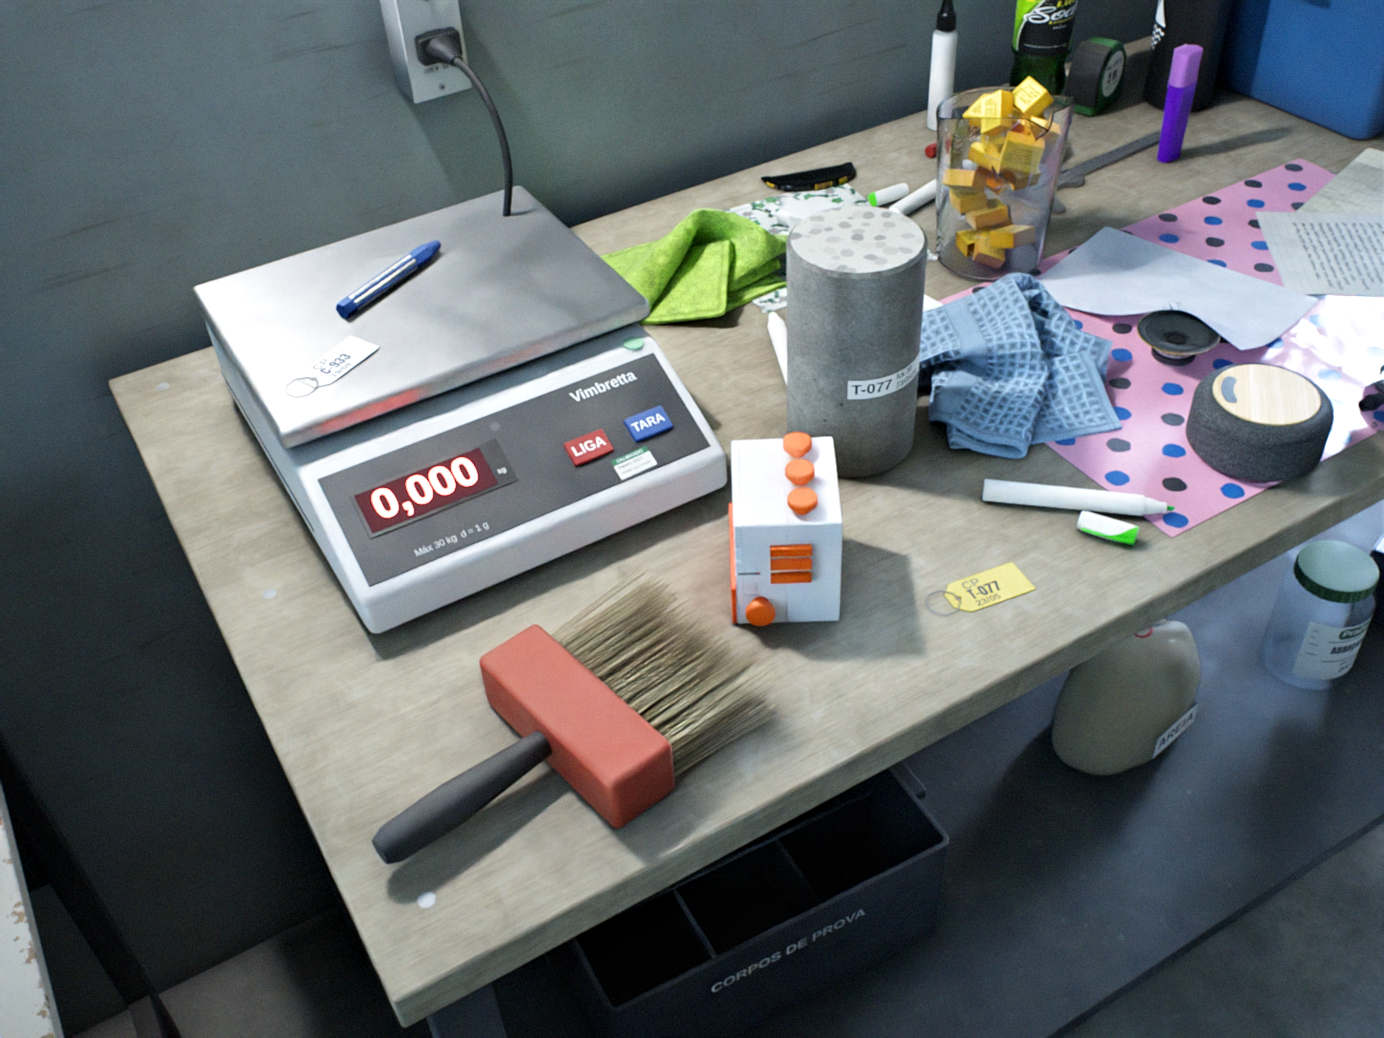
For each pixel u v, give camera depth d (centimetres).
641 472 97.6
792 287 95.6
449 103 124.4
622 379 101.0
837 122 149.4
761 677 85.2
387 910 76.6
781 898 155.2
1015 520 98.6
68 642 135.4
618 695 84.9
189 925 167.1
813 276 92.8
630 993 147.2
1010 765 168.6
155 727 147.1
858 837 158.7
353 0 114.7
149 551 134.4
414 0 112.8
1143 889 154.4
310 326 102.2
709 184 140.3
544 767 83.8
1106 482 101.1
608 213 140.3
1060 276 123.0
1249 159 138.1
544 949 77.0
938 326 112.9
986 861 158.3
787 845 152.1
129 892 158.7
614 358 101.8
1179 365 111.1
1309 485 99.7
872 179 139.2
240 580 98.2
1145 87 148.1
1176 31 141.3
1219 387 100.8
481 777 79.2
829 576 89.0
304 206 122.7
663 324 120.8
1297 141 140.4
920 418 108.4
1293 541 98.2
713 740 82.6
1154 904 152.9
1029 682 89.3
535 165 132.7
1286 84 143.7
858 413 98.9
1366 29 133.7
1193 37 140.9
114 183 112.9
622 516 97.6
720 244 122.4
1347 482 99.8
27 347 116.8
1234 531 96.5
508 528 93.8
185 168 115.2
